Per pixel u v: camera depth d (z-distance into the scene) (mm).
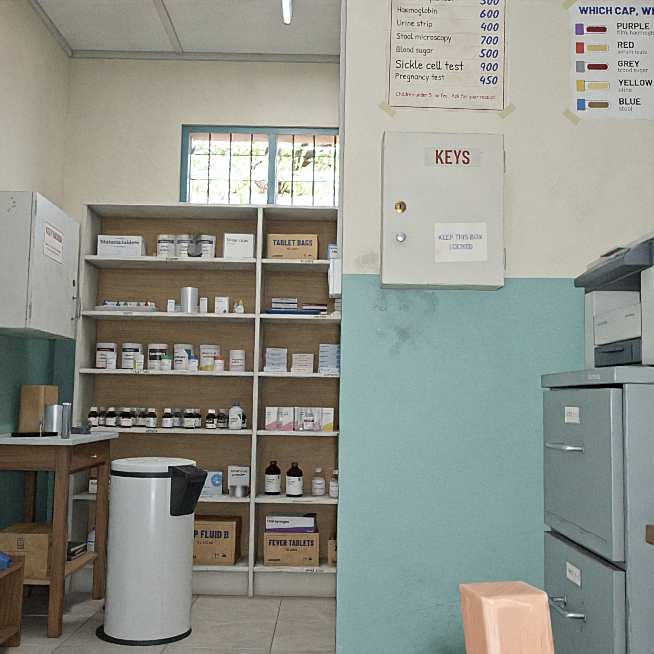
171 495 3071
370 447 1829
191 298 3936
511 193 1884
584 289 1864
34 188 3817
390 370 1845
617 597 1335
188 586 3140
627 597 1324
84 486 3982
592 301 1730
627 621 1322
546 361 1848
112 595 3052
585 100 1903
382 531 1812
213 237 4071
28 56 3710
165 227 4200
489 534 1812
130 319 4087
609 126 1900
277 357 4064
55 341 4151
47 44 3956
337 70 4290
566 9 1923
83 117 4260
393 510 1816
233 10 3811
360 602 1797
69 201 4219
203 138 4369
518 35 1919
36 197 3163
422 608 1796
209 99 4272
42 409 3614
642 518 1329
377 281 1863
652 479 1335
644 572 1321
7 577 2967
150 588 3017
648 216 1880
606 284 1648
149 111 4265
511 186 1885
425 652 1788
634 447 1340
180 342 4145
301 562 3821
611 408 1364
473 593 330
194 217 4172
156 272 4178
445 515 1815
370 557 1806
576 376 1552
